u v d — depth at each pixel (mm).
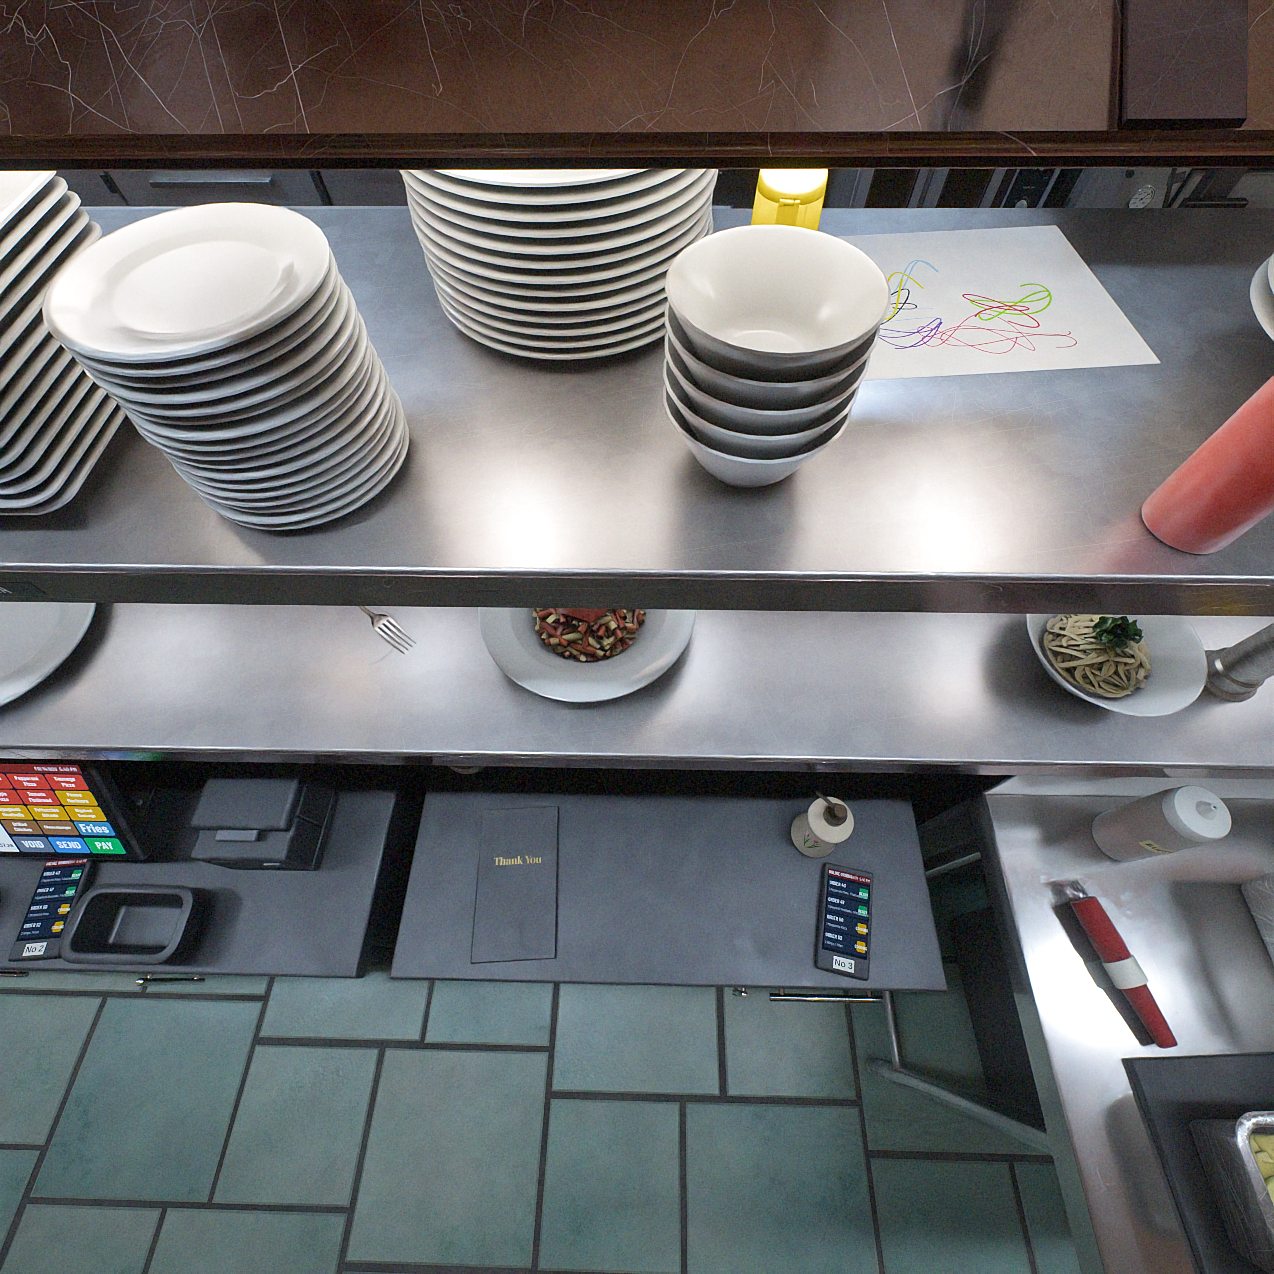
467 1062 1518
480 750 729
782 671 777
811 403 401
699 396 391
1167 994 791
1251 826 894
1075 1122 727
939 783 1546
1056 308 596
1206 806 738
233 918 952
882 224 676
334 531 468
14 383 420
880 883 967
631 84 229
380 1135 1449
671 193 457
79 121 233
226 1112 1474
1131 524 463
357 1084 1498
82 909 903
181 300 367
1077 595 456
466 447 511
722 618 817
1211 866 868
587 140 232
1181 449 501
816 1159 1418
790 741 730
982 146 231
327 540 464
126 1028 1561
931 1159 1419
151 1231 1369
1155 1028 752
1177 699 688
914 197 2398
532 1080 1498
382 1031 1551
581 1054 1523
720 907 953
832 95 228
